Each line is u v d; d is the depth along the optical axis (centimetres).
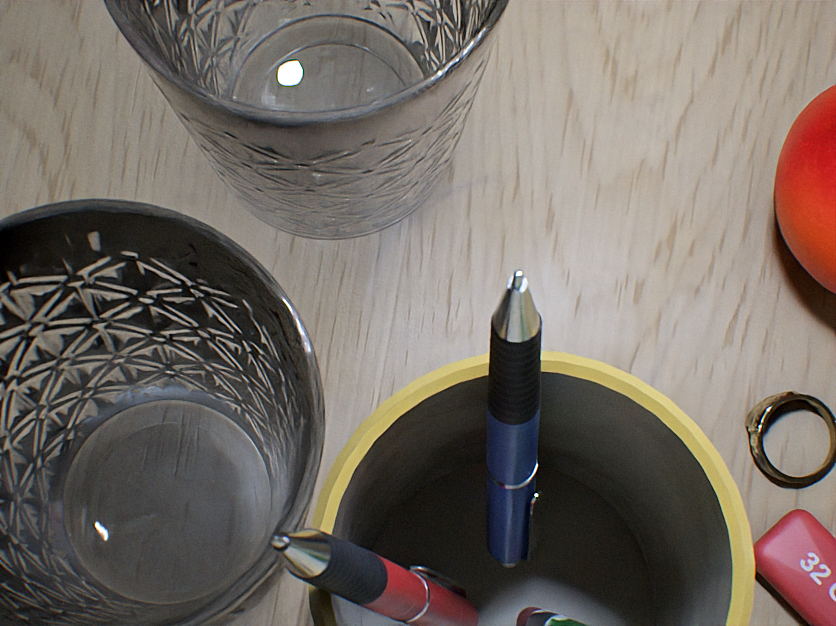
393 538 44.1
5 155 46.9
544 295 46.2
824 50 47.6
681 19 47.8
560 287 46.2
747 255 46.4
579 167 46.9
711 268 46.3
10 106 47.2
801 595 43.7
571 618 43.7
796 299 46.2
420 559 44.0
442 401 36.9
